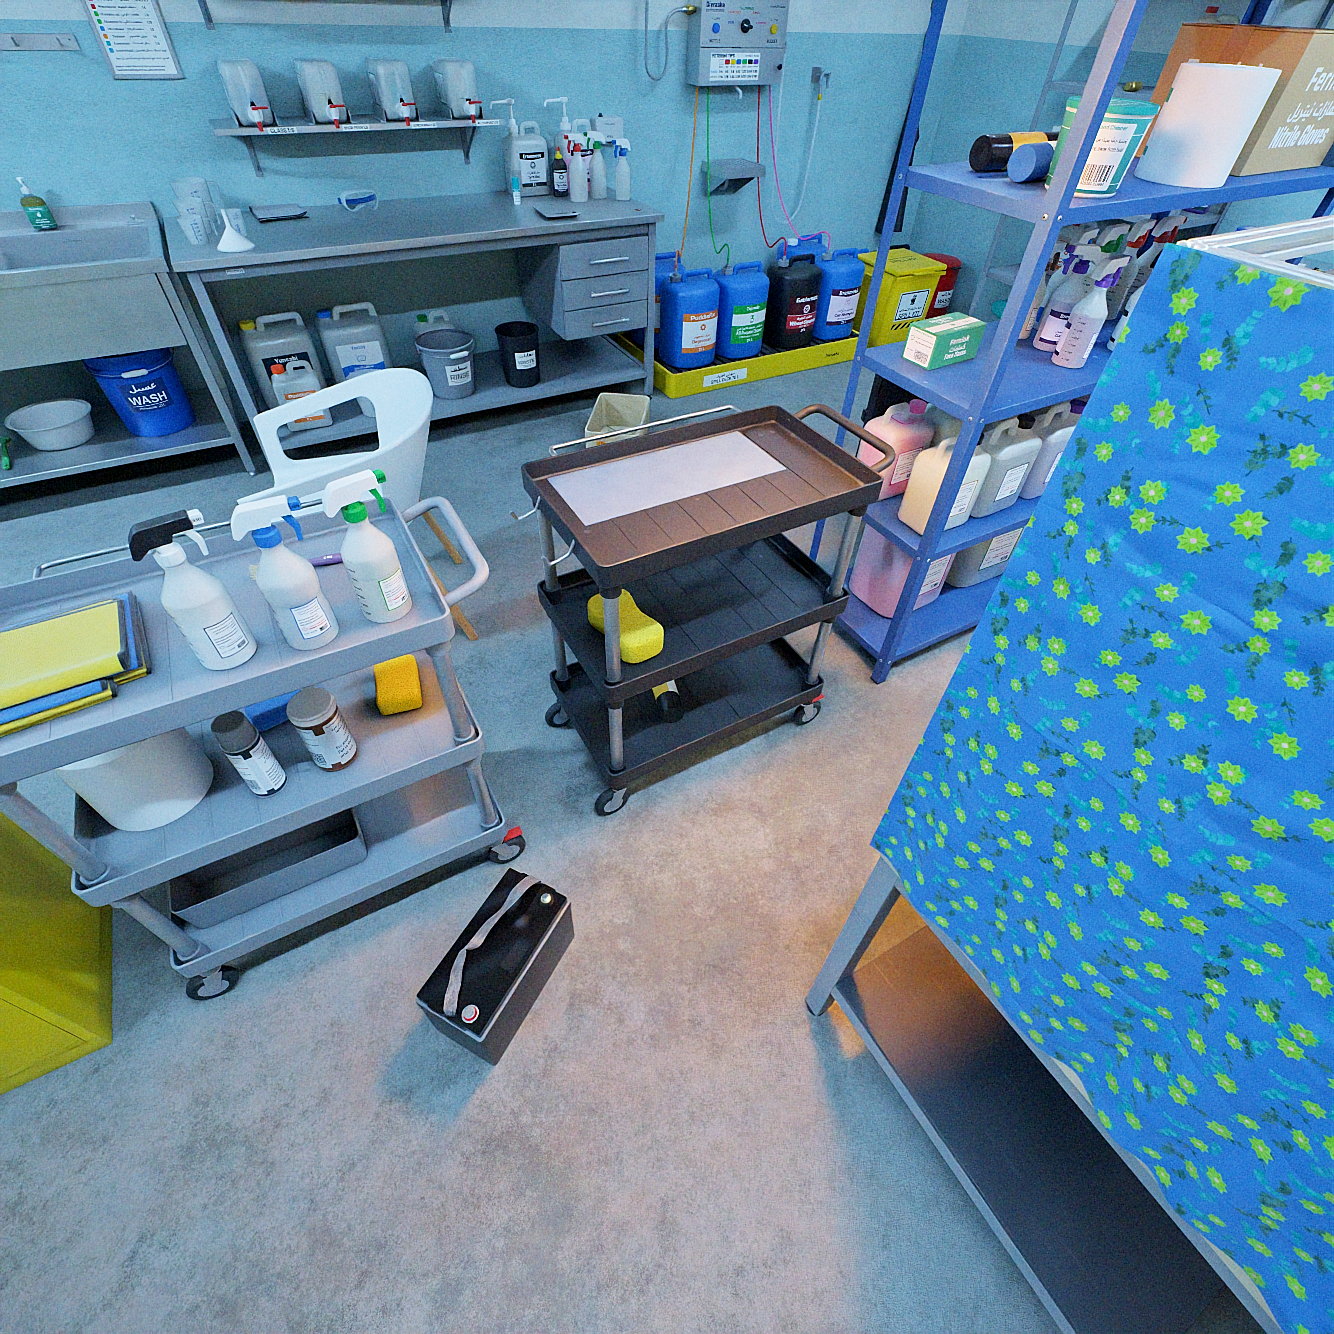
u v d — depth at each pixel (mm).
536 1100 1415
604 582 1284
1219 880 568
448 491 3058
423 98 3003
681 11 3220
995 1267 1253
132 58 2514
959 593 2469
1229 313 438
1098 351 1932
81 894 1133
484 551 2750
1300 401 424
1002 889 816
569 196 3333
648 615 1741
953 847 853
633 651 1576
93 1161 1319
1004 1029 1326
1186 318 465
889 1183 1336
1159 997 674
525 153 3168
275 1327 1167
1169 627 541
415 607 1224
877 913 1140
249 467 3055
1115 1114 768
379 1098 1408
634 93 3395
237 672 1098
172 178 2770
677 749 1810
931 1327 1194
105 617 1118
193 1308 1180
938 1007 1351
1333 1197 577
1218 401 458
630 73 3333
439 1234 1260
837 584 1730
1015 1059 1290
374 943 1631
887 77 3988
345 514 1058
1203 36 1598
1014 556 645
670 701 1894
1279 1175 611
